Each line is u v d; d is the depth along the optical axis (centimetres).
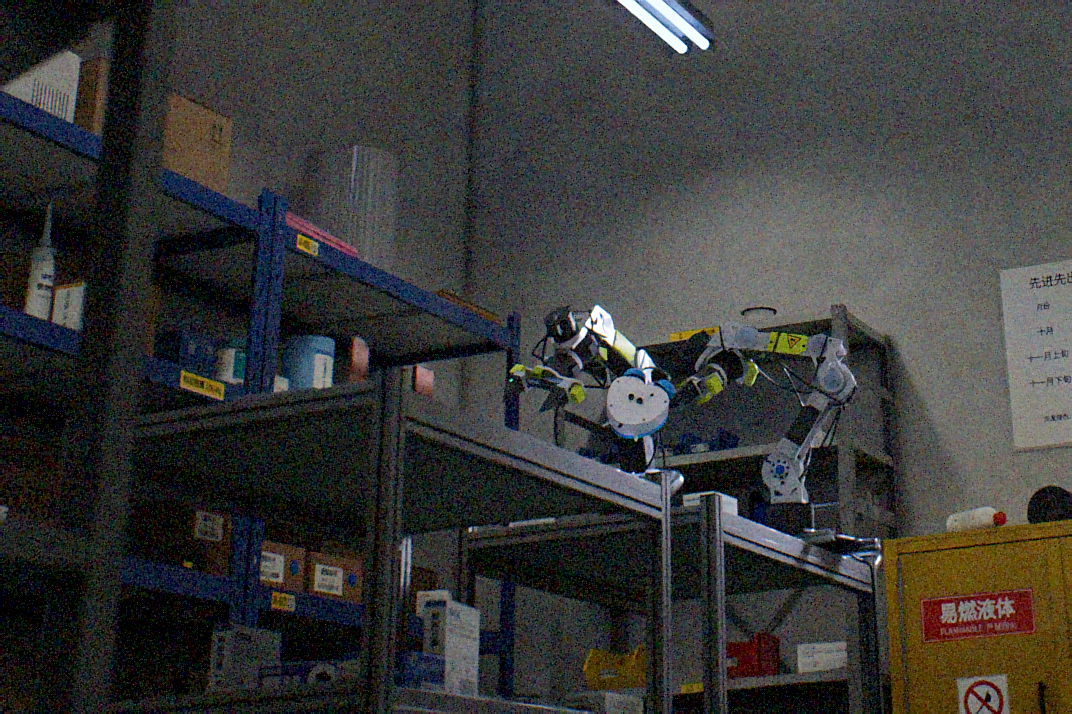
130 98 130.6
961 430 557.9
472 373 622.3
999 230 576.8
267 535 499.1
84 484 120.1
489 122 656.6
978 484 550.2
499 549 338.3
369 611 229.0
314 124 570.7
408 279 603.3
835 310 540.8
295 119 562.1
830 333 559.2
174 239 470.4
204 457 262.2
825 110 612.7
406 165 614.7
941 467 555.9
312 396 243.1
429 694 234.3
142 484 262.5
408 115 621.5
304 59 572.1
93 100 425.5
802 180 606.3
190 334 472.6
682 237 613.8
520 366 381.7
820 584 393.9
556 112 648.5
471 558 338.3
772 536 344.5
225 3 540.7
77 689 114.9
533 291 625.7
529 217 636.8
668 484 308.0
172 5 135.4
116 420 122.3
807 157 608.7
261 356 450.7
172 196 432.9
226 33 538.5
